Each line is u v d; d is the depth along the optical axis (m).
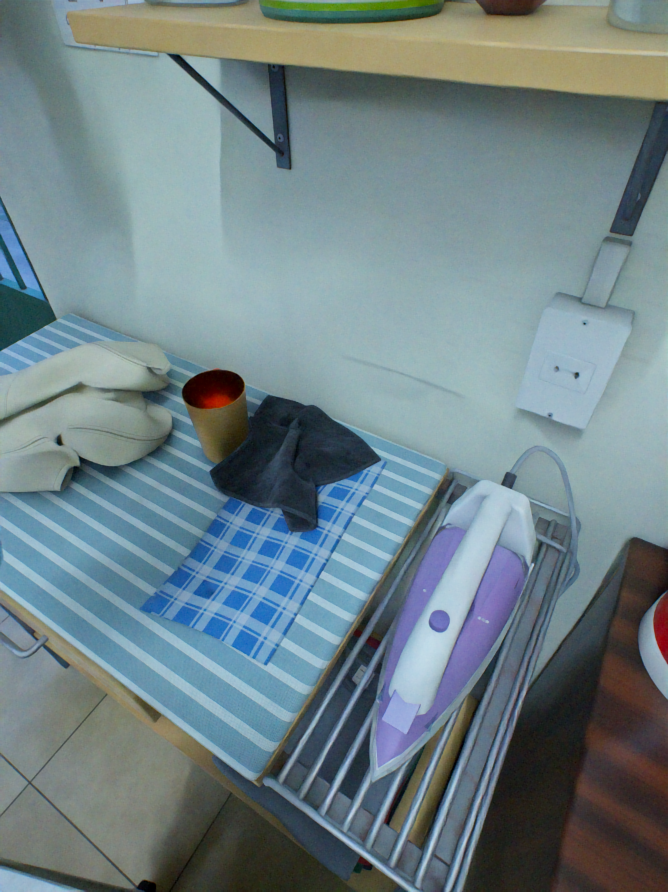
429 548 0.563
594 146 0.403
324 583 0.567
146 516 0.635
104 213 0.773
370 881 0.851
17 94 0.712
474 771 0.462
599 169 0.411
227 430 0.635
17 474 0.639
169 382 0.824
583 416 0.516
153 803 1.101
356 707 0.979
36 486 0.637
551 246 0.467
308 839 0.840
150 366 0.707
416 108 0.454
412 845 0.425
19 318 1.634
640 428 0.531
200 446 0.720
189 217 0.685
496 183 0.458
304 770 0.465
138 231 0.757
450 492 0.685
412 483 0.667
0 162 0.832
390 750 0.435
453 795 0.444
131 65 0.584
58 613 0.545
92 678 1.092
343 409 0.764
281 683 0.491
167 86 0.576
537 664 0.921
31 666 1.314
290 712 0.473
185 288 0.782
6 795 1.117
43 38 0.627
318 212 0.575
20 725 1.215
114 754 1.169
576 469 0.607
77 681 1.286
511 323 0.535
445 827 0.433
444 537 0.554
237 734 0.459
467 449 0.681
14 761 1.162
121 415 0.654
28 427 0.696
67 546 0.605
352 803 0.441
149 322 0.892
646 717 0.464
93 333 0.929
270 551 0.595
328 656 0.512
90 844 1.054
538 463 0.632
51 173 0.780
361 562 0.585
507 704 0.496
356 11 0.308
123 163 0.687
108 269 0.858
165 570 0.581
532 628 0.557
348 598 0.553
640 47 0.234
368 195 0.530
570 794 0.427
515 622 0.554
